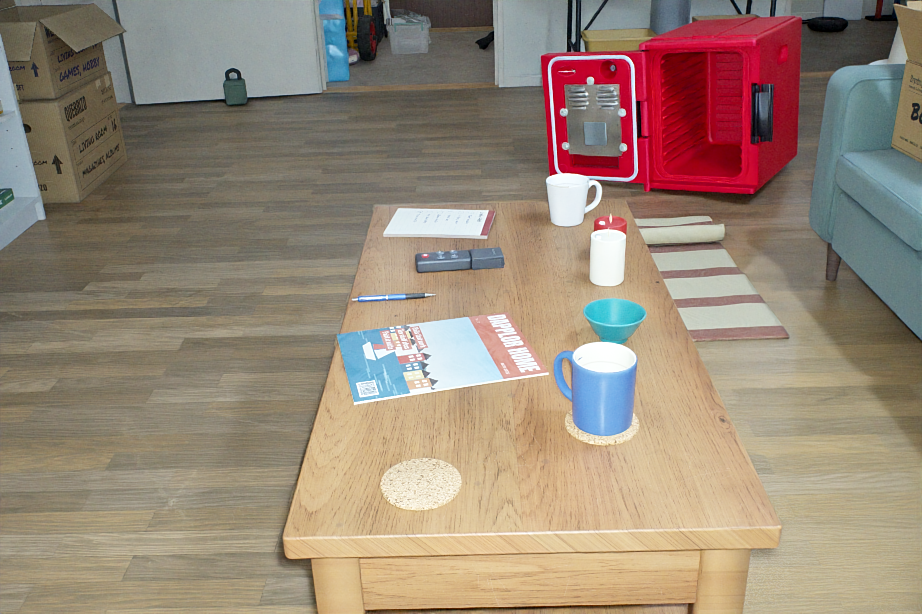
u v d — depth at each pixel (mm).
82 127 3465
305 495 1059
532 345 1376
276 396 2097
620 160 3322
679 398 1226
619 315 1406
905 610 1442
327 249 2919
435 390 1259
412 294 1536
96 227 3173
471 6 6904
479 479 1076
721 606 1063
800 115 4274
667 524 992
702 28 3281
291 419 2006
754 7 4870
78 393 2138
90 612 1493
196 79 4876
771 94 3018
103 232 3125
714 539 989
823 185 2419
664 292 1533
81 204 3408
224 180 3627
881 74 2272
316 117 4538
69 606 1507
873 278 2174
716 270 2648
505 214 1907
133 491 1786
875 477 1754
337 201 3349
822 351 2210
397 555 1001
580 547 995
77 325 2469
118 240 3051
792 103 3372
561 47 4963
